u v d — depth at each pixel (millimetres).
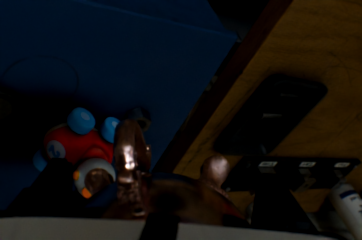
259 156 726
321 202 1075
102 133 485
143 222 90
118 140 122
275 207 136
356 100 736
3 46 381
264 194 150
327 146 838
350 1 538
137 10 407
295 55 583
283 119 696
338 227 1152
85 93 458
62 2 367
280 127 704
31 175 535
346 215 996
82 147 467
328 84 667
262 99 597
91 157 484
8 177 523
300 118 676
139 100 496
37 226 85
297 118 680
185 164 705
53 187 133
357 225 973
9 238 81
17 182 536
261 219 152
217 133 666
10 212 118
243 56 573
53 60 410
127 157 121
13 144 481
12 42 380
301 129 749
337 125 784
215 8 1230
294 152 810
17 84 418
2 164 501
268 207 144
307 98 664
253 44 557
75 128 454
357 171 993
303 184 833
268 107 653
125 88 473
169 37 438
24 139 481
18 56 394
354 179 1027
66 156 461
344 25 570
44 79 424
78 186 460
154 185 149
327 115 742
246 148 709
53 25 381
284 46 560
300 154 825
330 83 667
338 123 779
